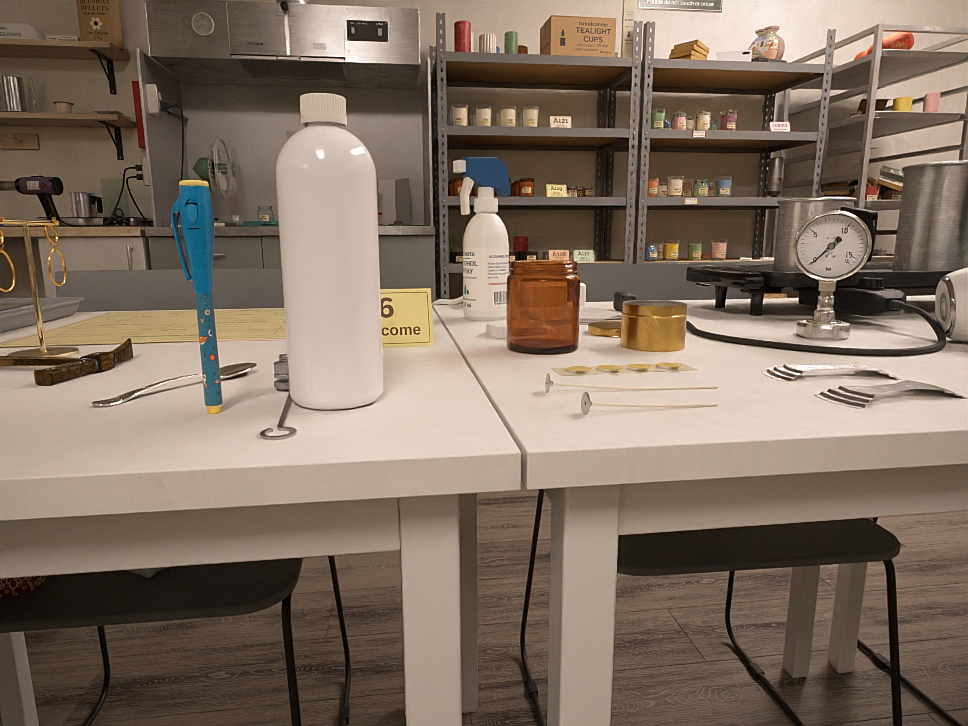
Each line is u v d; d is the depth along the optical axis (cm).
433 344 66.3
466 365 56.2
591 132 285.2
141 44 298.8
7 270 309.9
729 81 320.7
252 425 38.5
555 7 320.6
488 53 272.7
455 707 39.4
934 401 43.2
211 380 40.4
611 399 44.2
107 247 258.7
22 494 30.4
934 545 176.8
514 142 319.1
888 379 49.9
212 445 34.8
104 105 301.7
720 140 316.0
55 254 256.6
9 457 33.1
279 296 109.0
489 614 145.6
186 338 70.6
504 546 177.5
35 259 310.6
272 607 148.8
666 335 61.9
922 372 52.3
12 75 294.1
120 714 115.6
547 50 283.3
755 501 40.3
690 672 125.9
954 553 172.3
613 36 282.0
